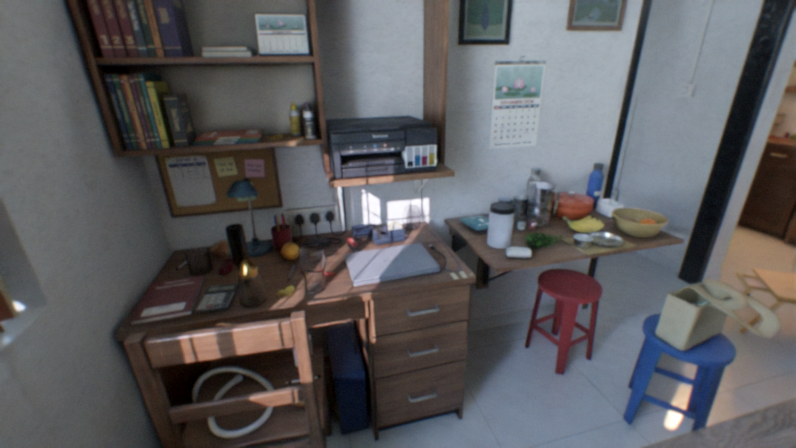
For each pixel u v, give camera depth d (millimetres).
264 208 1595
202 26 1310
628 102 1880
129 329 1075
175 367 1391
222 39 1339
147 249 1368
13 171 788
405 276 1314
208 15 1303
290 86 1453
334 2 1394
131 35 1104
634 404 1549
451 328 1391
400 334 1339
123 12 1080
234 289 1238
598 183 1907
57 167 928
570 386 1782
